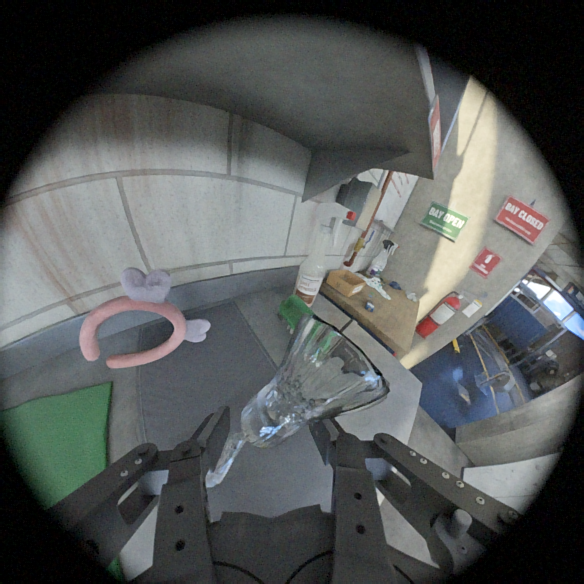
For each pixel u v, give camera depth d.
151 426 0.144
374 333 0.508
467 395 1.207
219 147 0.160
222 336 0.299
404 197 0.646
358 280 0.702
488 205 0.341
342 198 0.383
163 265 0.244
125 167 0.100
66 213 0.075
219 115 0.118
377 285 0.816
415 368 1.461
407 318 0.608
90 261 0.139
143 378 0.188
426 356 0.964
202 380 0.220
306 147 0.227
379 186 0.449
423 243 0.763
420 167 0.142
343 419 0.216
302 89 0.071
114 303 0.120
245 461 0.149
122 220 0.145
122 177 0.106
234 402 0.207
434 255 0.731
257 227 0.326
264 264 0.427
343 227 0.534
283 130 0.171
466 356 1.952
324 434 0.061
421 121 0.059
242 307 0.386
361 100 0.068
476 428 0.657
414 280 0.908
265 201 0.288
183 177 0.165
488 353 2.317
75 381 0.129
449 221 0.559
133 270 0.121
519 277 0.317
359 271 1.003
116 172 0.096
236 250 0.336
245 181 0.231
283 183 0.277
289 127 0.159
